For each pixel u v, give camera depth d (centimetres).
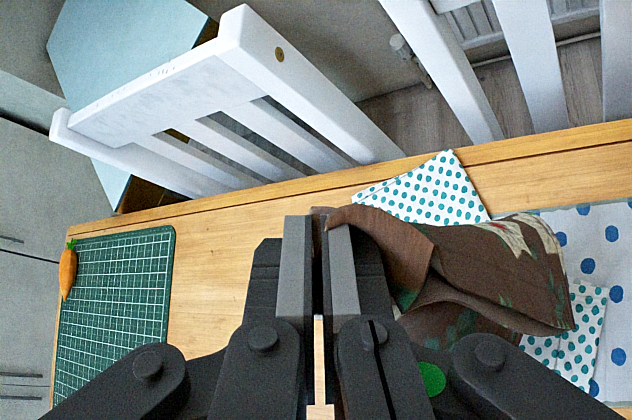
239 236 66.4
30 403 156.5
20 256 163.0
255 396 6.1
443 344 17.8
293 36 120.9
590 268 39.0
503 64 126.1
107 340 81.2
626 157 39.0
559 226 41.6
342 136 52.3
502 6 36.1
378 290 9.0
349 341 7.1
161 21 91.2
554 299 22.5
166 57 86.2
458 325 18.1
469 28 102.8
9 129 163.6
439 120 134.7
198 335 67.0
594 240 39.3
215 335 64.9
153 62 89.2
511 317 16.3
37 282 168.1
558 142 43.7
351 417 5.8
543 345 39.0
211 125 57.6
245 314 8.4
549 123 54.7
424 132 136.8
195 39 80.7
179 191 78.6
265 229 63.8
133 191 88.2
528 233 24.1
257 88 46.4
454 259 13.8
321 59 130.9
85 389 6.1
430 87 129.8
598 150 40.8
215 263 68.2
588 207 40.3
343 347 7.0
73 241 96.1
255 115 52.8
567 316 23.4
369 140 56.2
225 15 38.6
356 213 10.2
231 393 6.2
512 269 18.9
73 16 134.4
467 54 127.2
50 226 176.5
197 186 80.0
